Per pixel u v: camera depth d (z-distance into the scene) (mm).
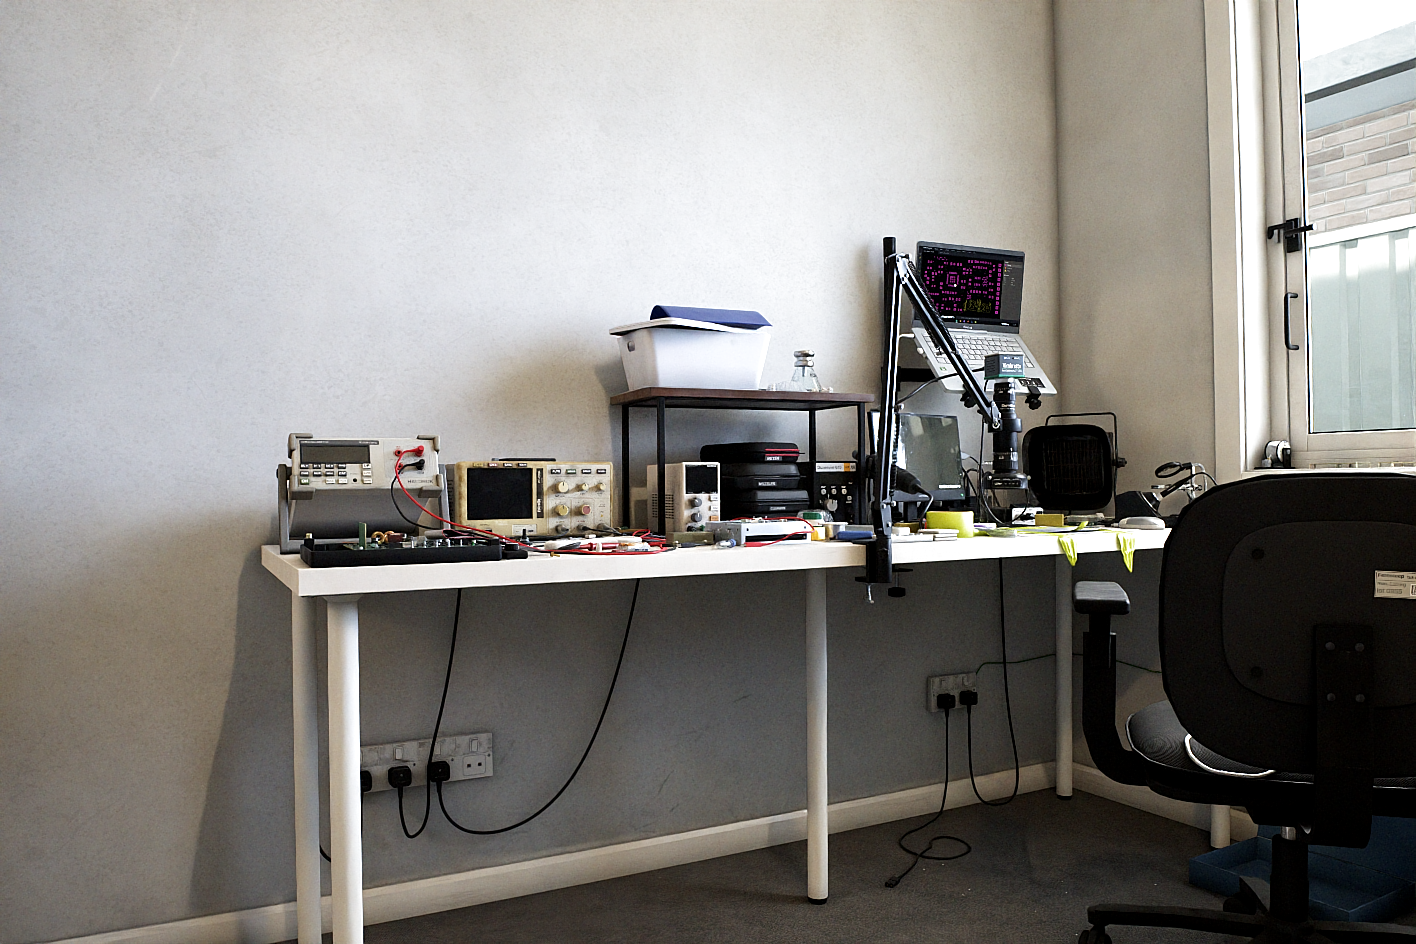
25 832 1676
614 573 1507
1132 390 2604
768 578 2366
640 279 2223
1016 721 2726
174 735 1786
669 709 2243
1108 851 2277
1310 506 1303
